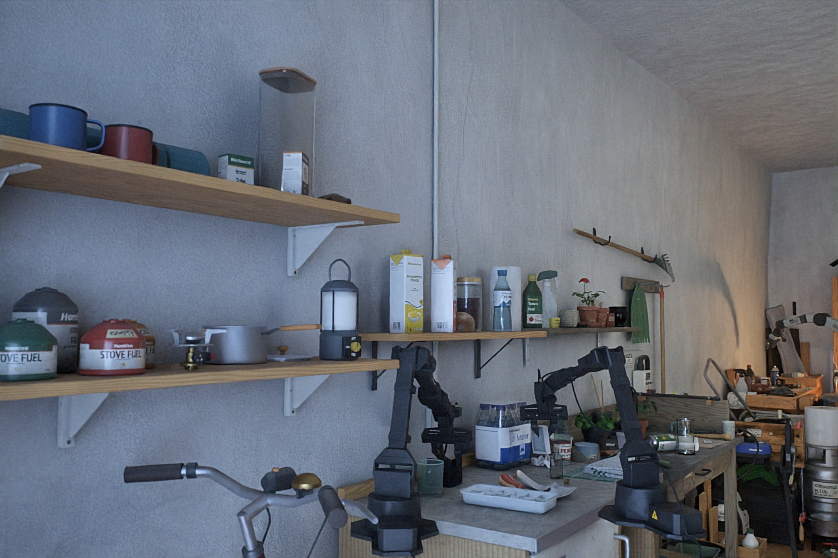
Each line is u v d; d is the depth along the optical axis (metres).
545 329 2.810
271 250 1.897
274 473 1.413
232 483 1.452
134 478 1.464
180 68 1.689
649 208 4.346
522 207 3.041
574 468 2.516
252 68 1.864
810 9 3.465
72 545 1.448
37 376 1.148
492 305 2.658
